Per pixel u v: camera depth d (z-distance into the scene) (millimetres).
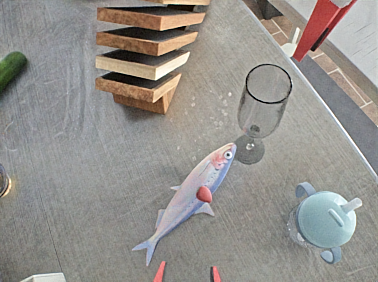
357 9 631
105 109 569
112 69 458
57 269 459
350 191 463
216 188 469
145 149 528
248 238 452
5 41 677
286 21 1768
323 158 489
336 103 1173
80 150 539
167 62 479
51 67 626
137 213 484
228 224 463
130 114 559
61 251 470
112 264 456
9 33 687
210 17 635
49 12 699
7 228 494
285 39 1714
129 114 559
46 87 605
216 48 600
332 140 500
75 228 484
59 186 516
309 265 427
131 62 446
